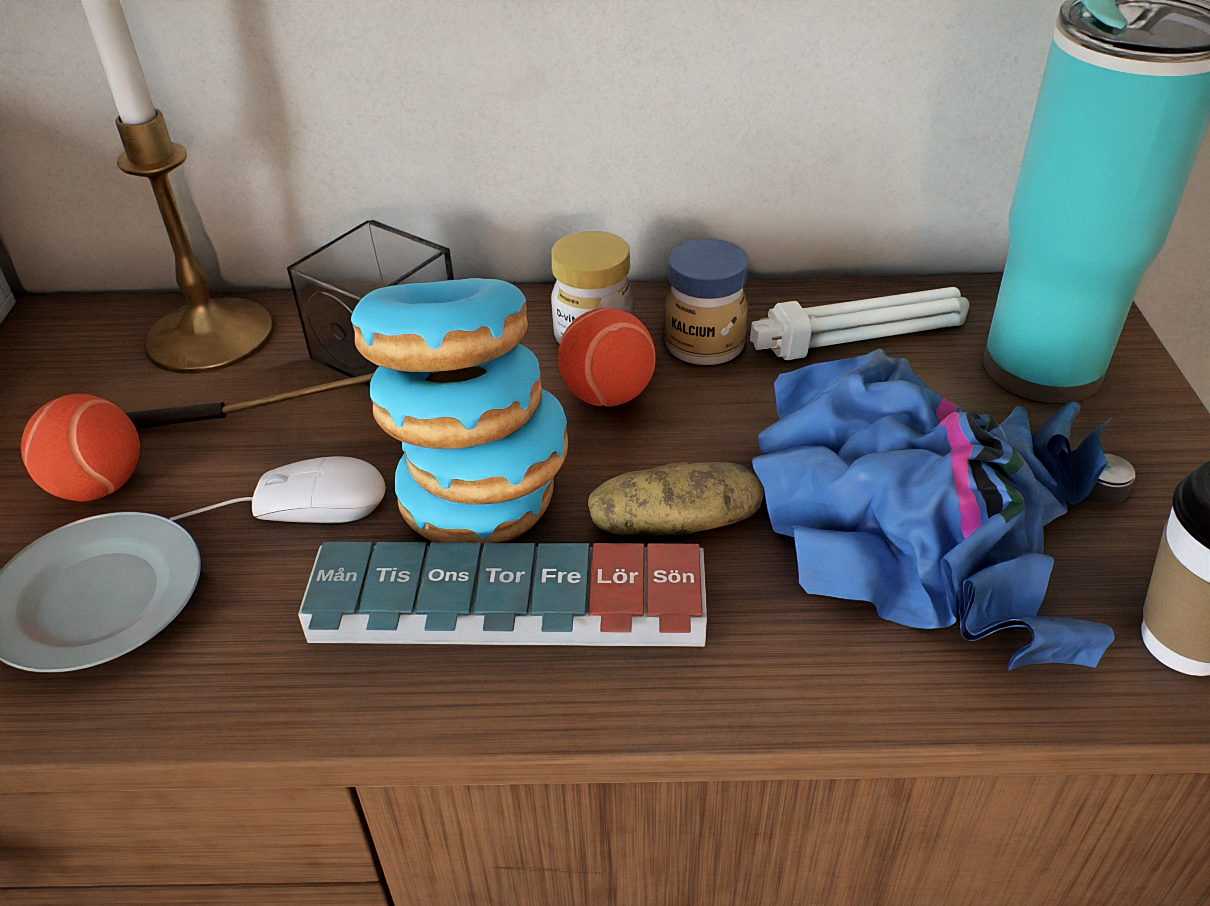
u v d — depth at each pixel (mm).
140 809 561
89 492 635
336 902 630
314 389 701
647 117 761
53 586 600
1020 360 699
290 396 702
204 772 522
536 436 582
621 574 568
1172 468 658
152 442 703
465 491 576
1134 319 779
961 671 548
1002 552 591
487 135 770
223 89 747
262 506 634
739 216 813
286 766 520
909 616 572
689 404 718
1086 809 564
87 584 600
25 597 590
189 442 702
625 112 758
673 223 817
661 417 708
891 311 749
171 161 691
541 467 583
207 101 752
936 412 629
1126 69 559
